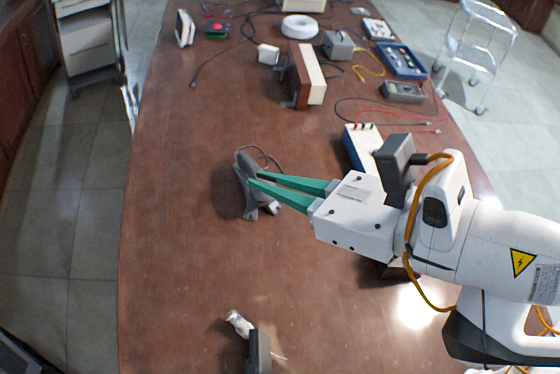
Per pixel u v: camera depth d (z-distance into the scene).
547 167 2.903
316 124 1.315
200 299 0.835
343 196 0.406
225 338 0.783
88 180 1.991
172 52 1.474
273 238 0.988
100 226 1.817
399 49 1.782
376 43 1.747
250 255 0.942
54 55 2.471
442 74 3.528
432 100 1.563
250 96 1.356
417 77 1.647
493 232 0.301
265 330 0.815
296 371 0.759
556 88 4.159
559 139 3.285
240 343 0.782
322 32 1.786
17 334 1.256
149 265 0.862
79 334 1.394
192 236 0.944
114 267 1.686
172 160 1.097
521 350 0.313
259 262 0.933
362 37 1.812
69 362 1.279
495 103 3.402
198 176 1.076
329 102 1.411
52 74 2.572
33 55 2.045
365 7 2.123
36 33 2.032
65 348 1.319
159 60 1.423
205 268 0.892
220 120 1.246
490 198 1.233
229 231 0.977
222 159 1.136
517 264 0.278
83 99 2.434
